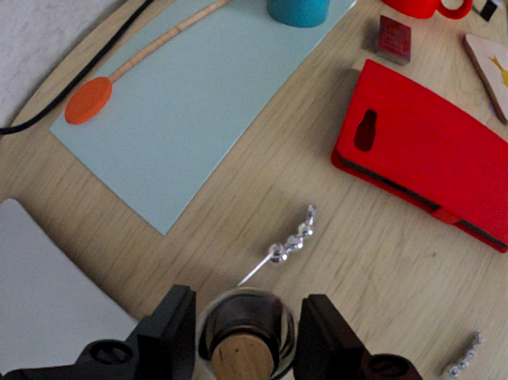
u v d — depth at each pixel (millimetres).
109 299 151
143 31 228
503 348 144
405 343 154
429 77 212
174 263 173
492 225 155
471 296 160
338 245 174
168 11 235
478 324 153
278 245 159
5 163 197
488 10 232
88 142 196
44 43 209
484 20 249
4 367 130
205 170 188
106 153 193
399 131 175
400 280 167
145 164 190
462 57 222
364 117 191
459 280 164
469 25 241
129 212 182
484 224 156
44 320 144
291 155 191
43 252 157
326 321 72
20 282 150
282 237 177
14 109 220
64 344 140
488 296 158
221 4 228
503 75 208
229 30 224
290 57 213
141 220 181
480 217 157
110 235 178
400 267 169
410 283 166
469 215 158
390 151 171
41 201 186
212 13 231
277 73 209
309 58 215
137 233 178
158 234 178
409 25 232
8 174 193
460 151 171
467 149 171
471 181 164
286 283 169
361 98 182
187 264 173
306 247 175
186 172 188
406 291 164
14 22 160
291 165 189
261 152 192
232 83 207
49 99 213
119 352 51
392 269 169
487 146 172
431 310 160
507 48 224
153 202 182
